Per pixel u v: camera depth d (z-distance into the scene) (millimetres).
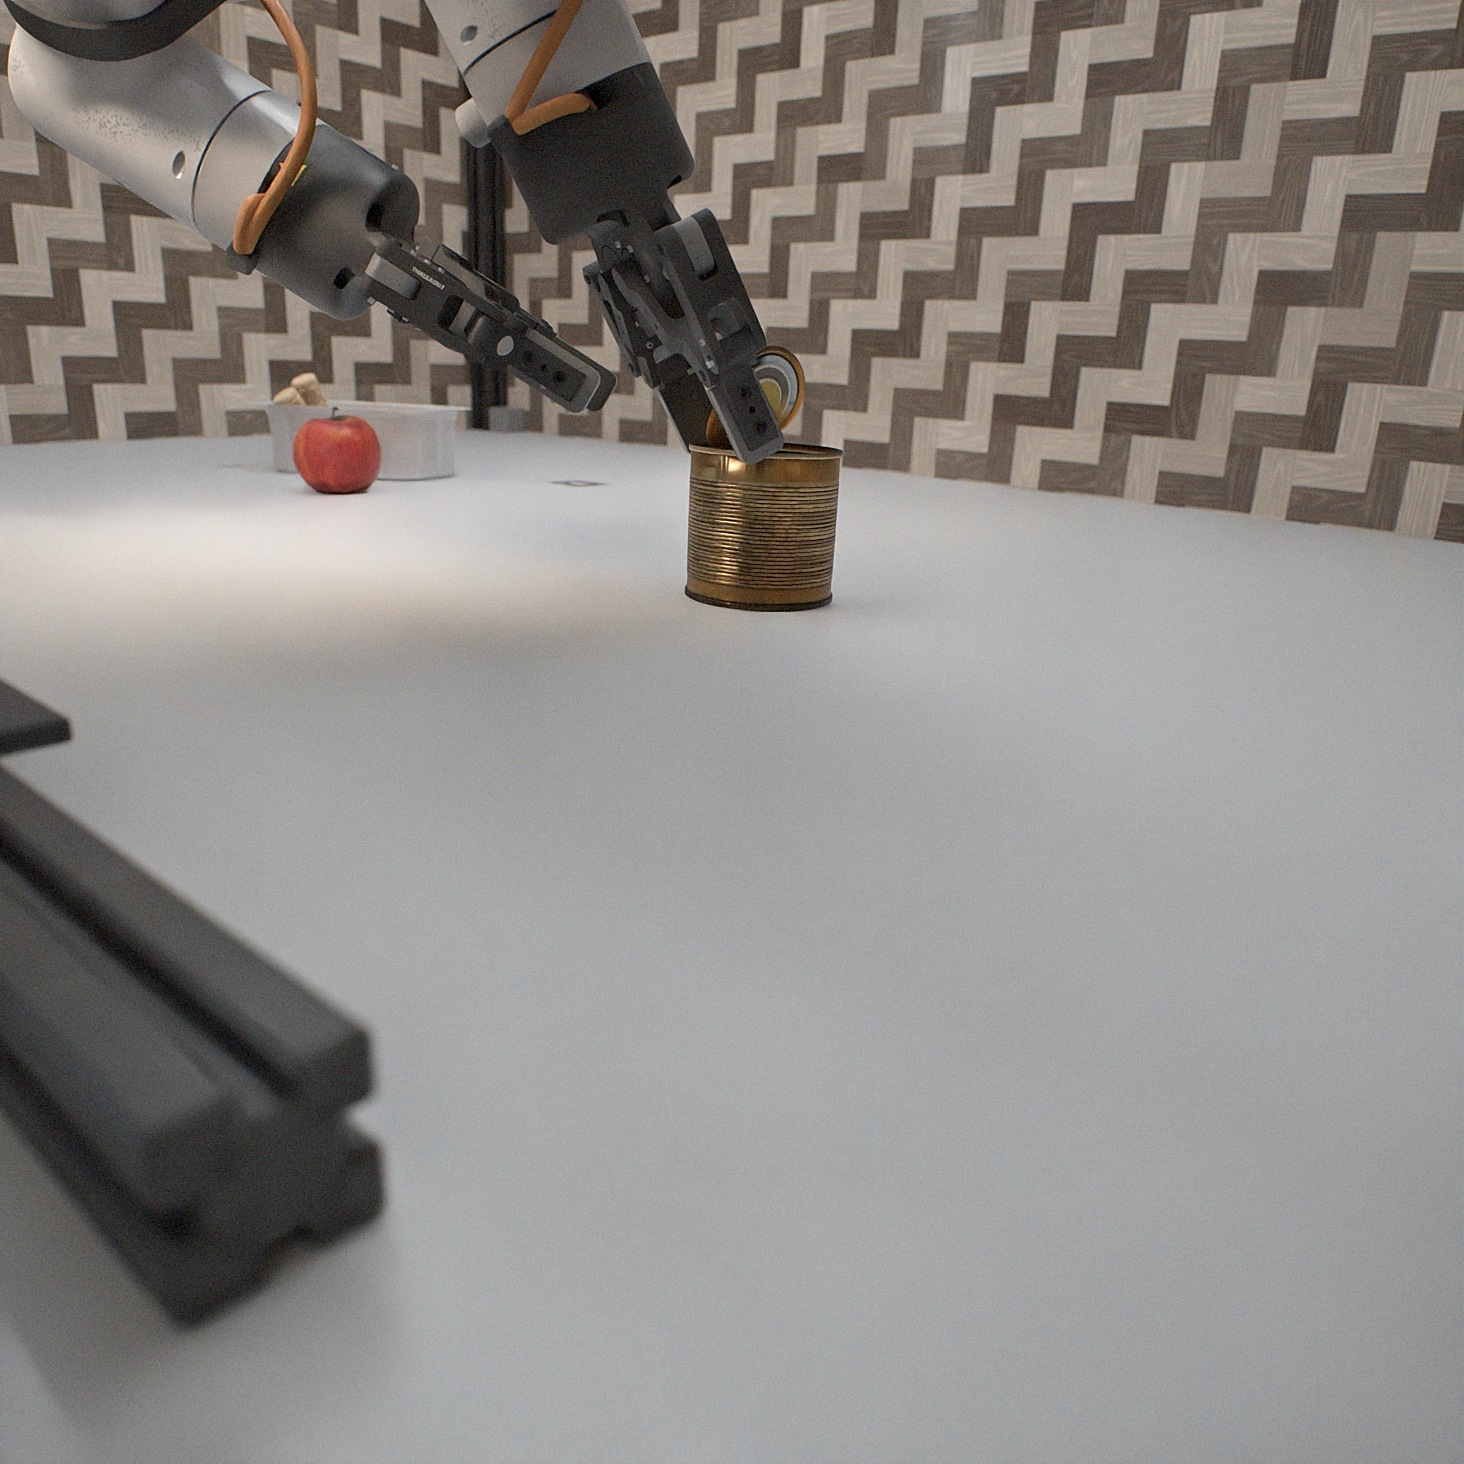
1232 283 980
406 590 523
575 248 1481
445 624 461
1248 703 402
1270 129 931
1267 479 1001
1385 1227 149
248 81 469
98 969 145
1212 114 957
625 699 371
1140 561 715
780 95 1228
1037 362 1114
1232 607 580
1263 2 910
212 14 1212
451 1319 129
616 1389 121
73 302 1177
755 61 1238
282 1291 131
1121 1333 131
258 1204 127
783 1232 145
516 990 198
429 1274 135
